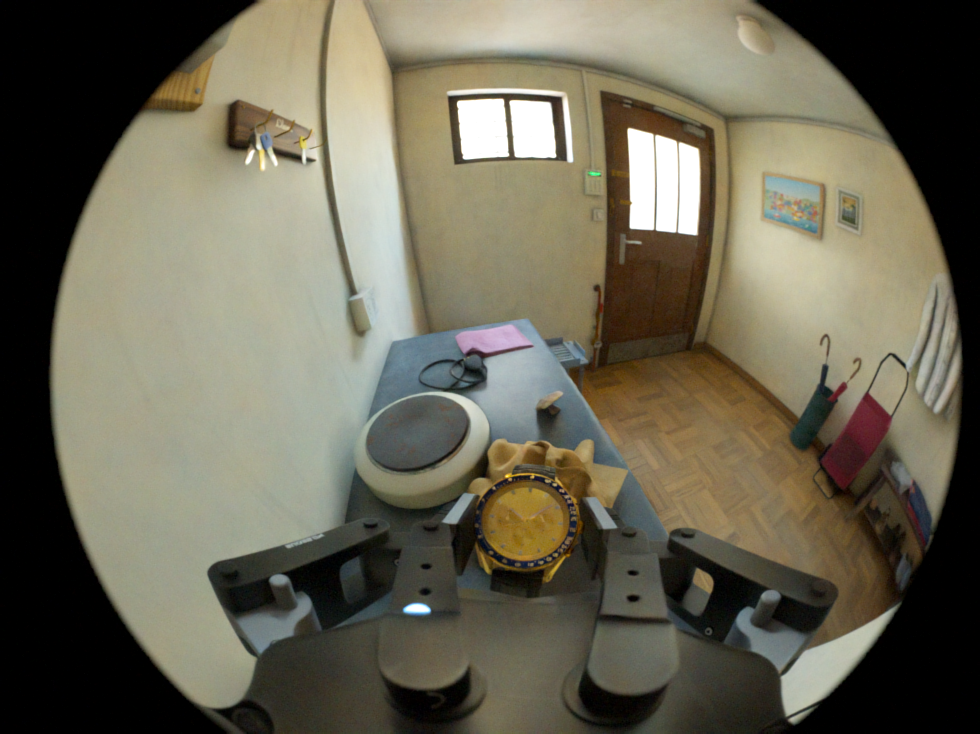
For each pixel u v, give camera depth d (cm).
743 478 114.2
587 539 9.1
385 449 35.2
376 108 62.8
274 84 11.9
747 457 124.8
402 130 102.8
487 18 43.1
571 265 169.0
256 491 17.8
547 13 38.7
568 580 25.6
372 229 68.9
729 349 200.8
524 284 171.1
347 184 47.9
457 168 123.1
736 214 148.9
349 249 48.5
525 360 65.6
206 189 10.5
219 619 6.3
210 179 10.5
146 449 6.5
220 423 15.2
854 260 59.1
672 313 206.1
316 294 36.7
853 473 61.4
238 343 18.9
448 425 38.5
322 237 38.2
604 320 195.7
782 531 79.5
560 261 166.2
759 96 49.2
